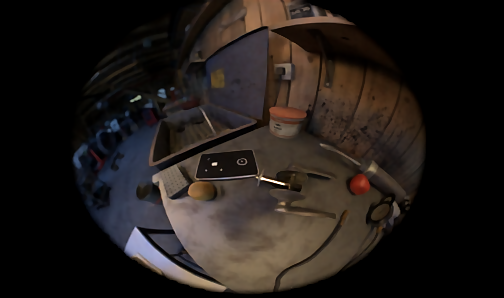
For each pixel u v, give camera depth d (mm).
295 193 125
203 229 114
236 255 69
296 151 286
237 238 103
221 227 122
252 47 250
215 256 63
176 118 781
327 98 255
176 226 107
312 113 344
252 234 111
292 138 343
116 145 1911
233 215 146
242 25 184
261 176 170
